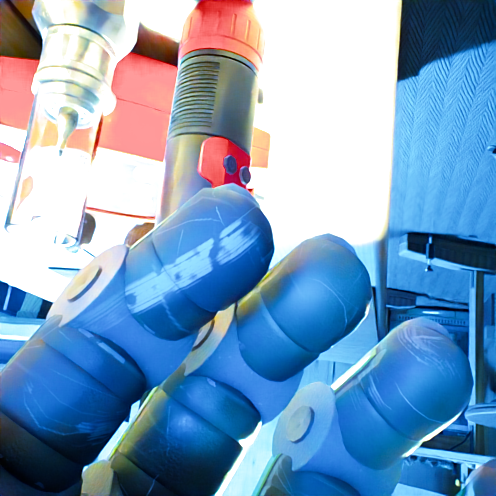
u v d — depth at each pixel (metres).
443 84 1.744
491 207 2.537
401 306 3.962
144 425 0.084
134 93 0.344
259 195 0.499
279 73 0.353
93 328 0.073
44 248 0.808
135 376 0.075
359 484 0.087
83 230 0.632
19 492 0.068
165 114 0.348
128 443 0.084
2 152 0.397
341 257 0.082
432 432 0.083
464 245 2.960
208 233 0.071
